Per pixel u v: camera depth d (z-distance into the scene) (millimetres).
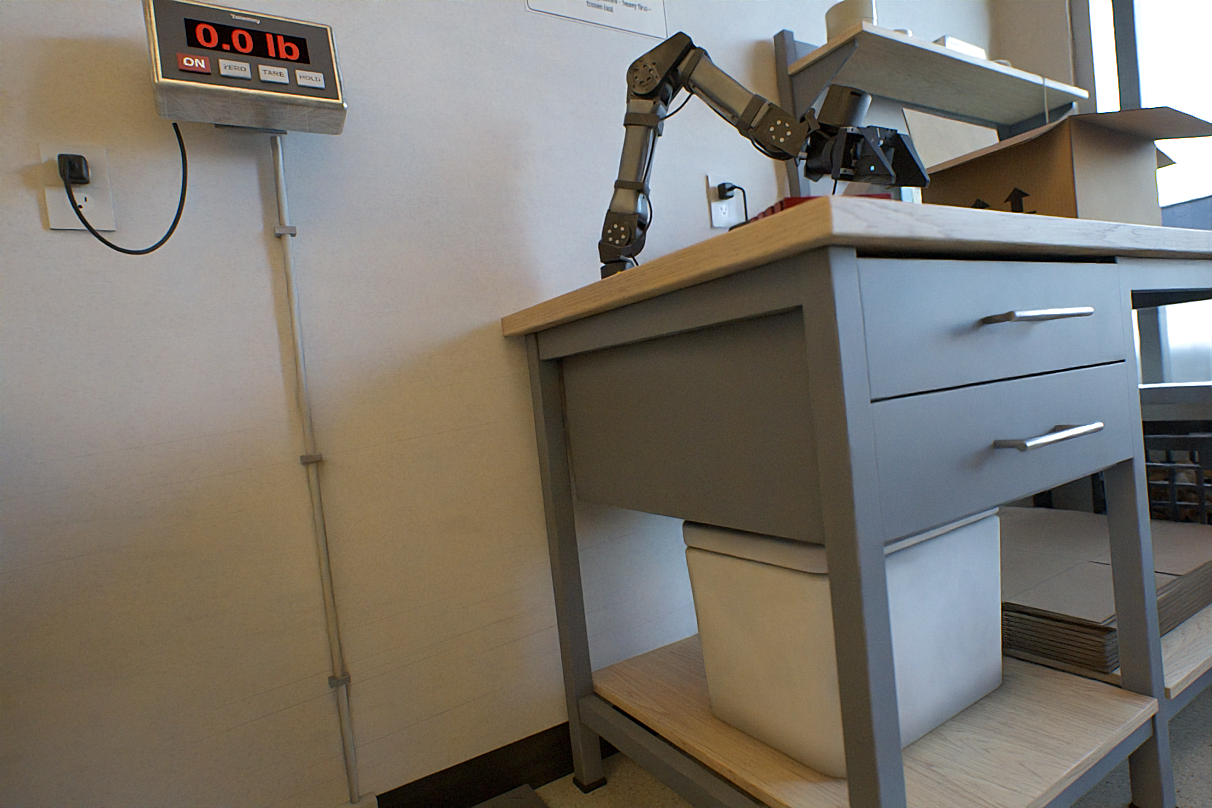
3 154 851
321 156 1053
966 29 2044
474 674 1157
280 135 1023
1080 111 1987
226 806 955
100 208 897
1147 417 1905
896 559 868
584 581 1278
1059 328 835
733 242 673
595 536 1294
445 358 1150
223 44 890
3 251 848
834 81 1615
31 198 864
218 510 963
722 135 1500
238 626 971
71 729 867
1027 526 1577
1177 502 1499
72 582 873
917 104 1819
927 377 684
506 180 1220
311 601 1025
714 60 1495
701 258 717
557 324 1075
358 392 1072
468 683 1151
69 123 887
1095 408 880
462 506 1157
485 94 1203
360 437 1072
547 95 1270
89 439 887
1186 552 1275
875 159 919
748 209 1533
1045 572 1253
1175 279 1048
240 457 981
